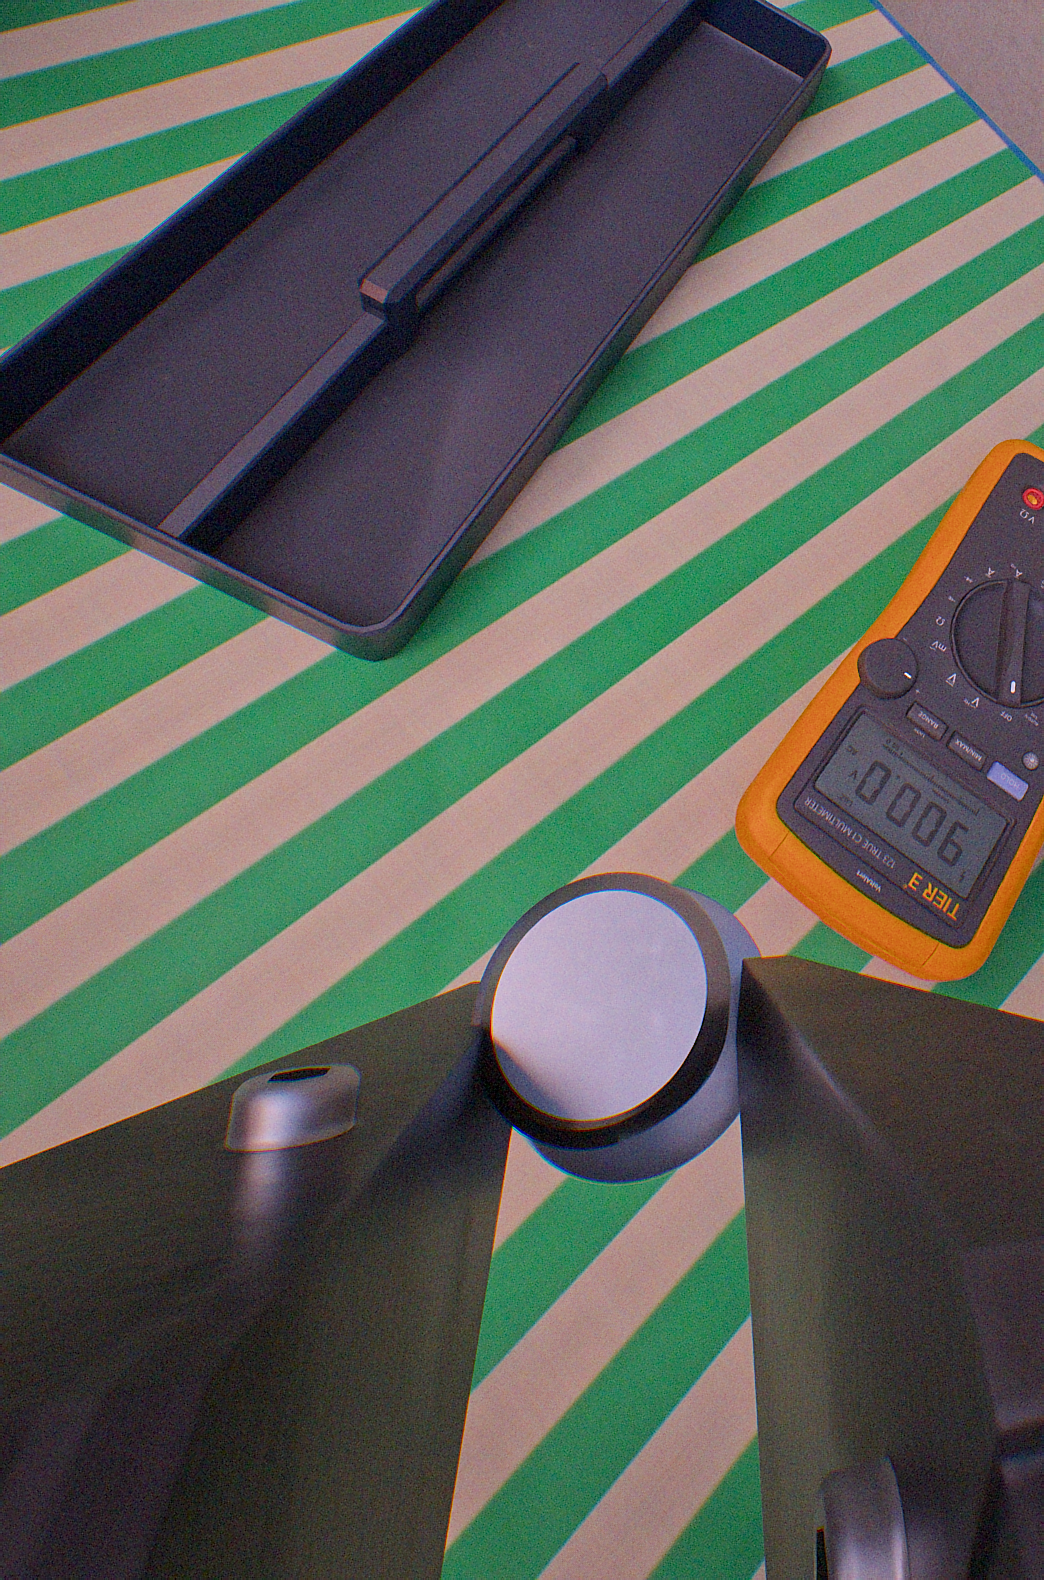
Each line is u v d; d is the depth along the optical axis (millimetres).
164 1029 266
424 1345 64
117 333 331
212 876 284
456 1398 78
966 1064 63
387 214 386
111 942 271
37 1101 253
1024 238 497
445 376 366
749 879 329
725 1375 273
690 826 330
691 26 473
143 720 294
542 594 347
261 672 309
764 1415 82
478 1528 246
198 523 299
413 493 344
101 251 348
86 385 325
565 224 410
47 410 318
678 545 370
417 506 343
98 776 285
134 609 305
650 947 88
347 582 325
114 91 375
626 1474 258
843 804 316
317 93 403
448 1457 76
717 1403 270
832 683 332
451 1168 71
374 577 329
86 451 317
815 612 377
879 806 319
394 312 340
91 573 306
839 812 313
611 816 324
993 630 360
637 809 327
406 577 332
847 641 376
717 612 364
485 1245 90
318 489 335
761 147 429
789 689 361
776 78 484
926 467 420
